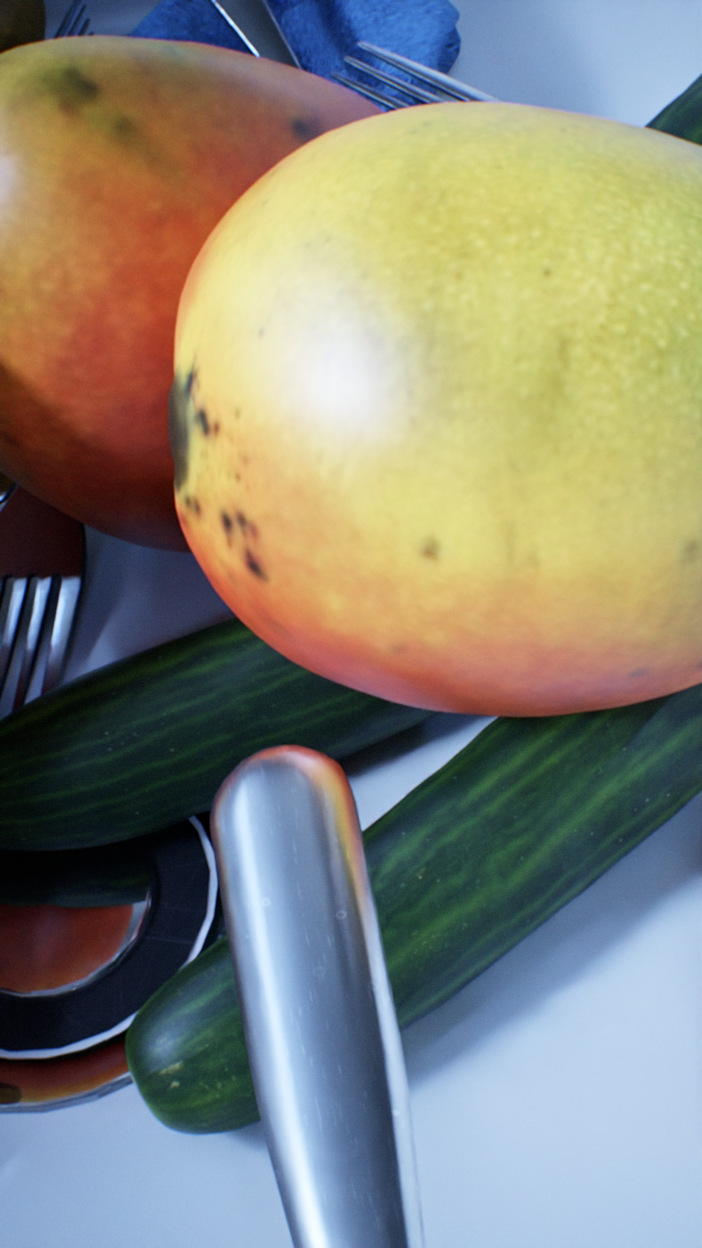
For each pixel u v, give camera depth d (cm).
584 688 38.3
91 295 43.6
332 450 36.1
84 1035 45.9
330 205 37.0
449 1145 42.2
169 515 47.8
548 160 36.7
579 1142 41.6
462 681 38.2
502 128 37.6
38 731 46.9
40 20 67.6
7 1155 44.5
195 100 44.4
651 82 62.0
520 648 37.2
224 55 46.9
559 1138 41.7
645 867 45.2
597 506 35.3
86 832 47.3
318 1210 31.9
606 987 43.6
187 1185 43.0
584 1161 41.3
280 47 56.5
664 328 35.2
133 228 43.3
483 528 35.7
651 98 61.5
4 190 43.1
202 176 43.8
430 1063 43.5
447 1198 41.5
